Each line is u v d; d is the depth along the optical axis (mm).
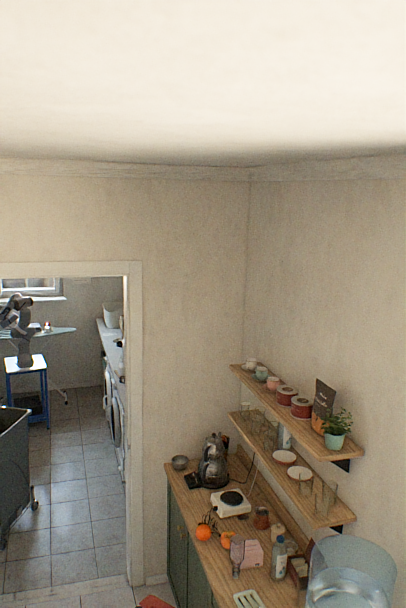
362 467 1870
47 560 3392
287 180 2332
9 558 3394
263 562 2239
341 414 1992
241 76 537
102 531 3702
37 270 2557
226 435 3134
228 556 2271
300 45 414
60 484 4268
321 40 398
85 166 2489
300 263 2259
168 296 2805
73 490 4189
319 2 315
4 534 3633
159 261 2741
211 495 2645
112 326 5740
